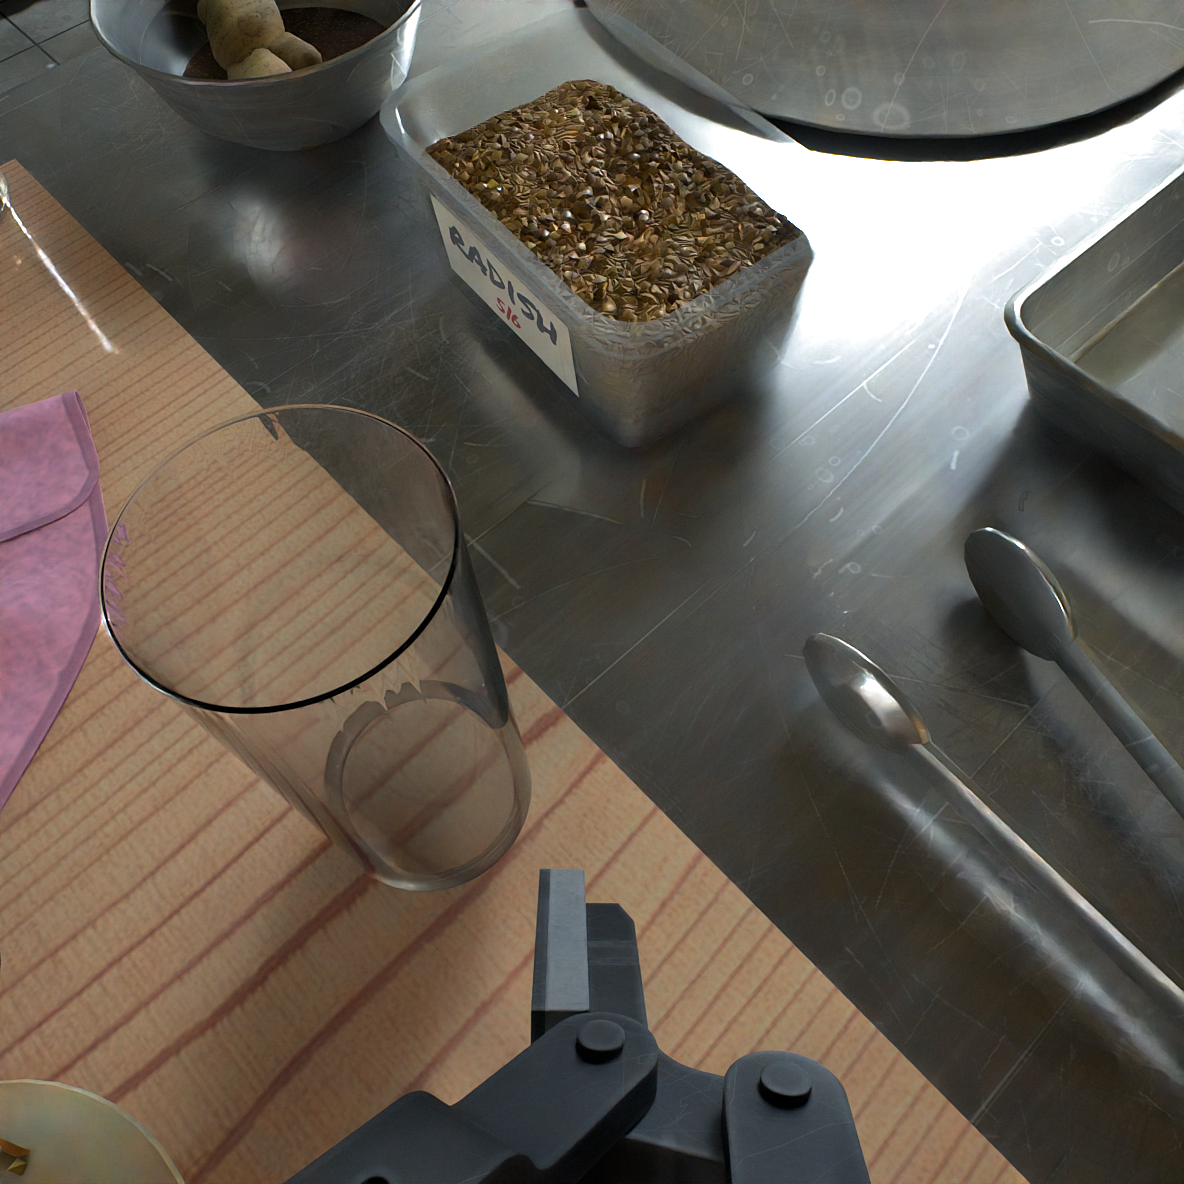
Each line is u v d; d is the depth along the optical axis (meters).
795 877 0.282
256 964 0.272
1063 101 0.435
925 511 0.342
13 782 0.299
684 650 0.319
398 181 0.438
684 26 0.459
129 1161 0.220
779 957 0.268
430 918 0.277
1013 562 0.296
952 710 0.305
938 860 0.283
